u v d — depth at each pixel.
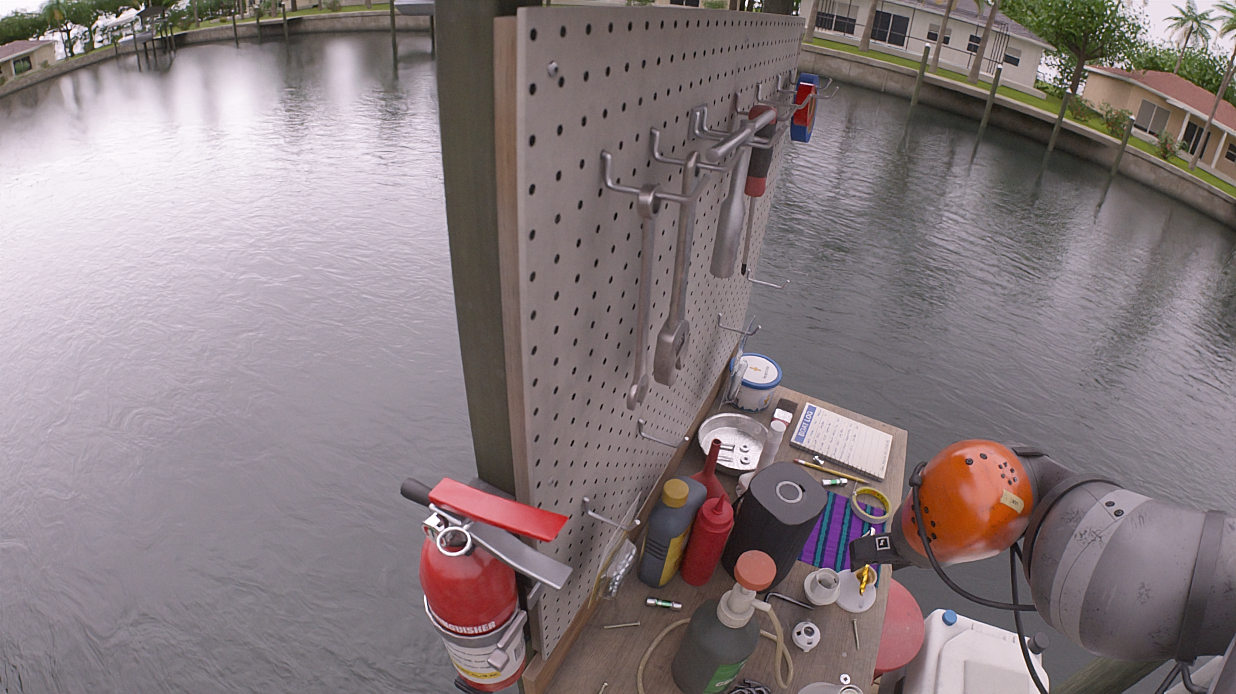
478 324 0.348
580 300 0.367
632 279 0.446
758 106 0.538
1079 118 18.373
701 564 0.781
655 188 0.318
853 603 0.782
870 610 0.786
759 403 1.135
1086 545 0.317
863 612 0.784
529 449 0.376
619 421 0.547
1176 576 0.247
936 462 0.503
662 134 0.401
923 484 0.513
